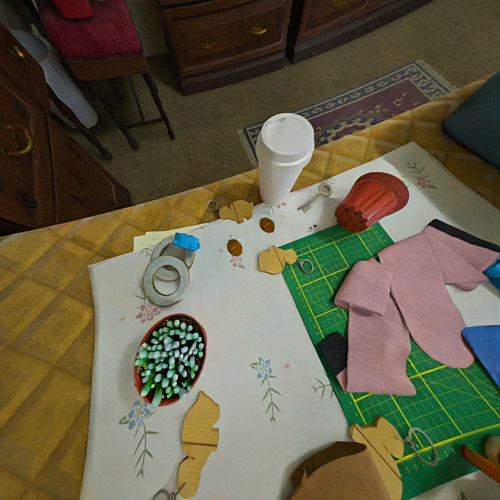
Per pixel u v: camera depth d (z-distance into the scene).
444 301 0.288
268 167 0.250
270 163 0.244
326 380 0.254
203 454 0.226
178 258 0.288
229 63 1.365
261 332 0.273
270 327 0.275
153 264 0.287
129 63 0.913
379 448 0.229
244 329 0.274
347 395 0.247
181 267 0.285
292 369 0.257
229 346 0.267
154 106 1.372
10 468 0.238
